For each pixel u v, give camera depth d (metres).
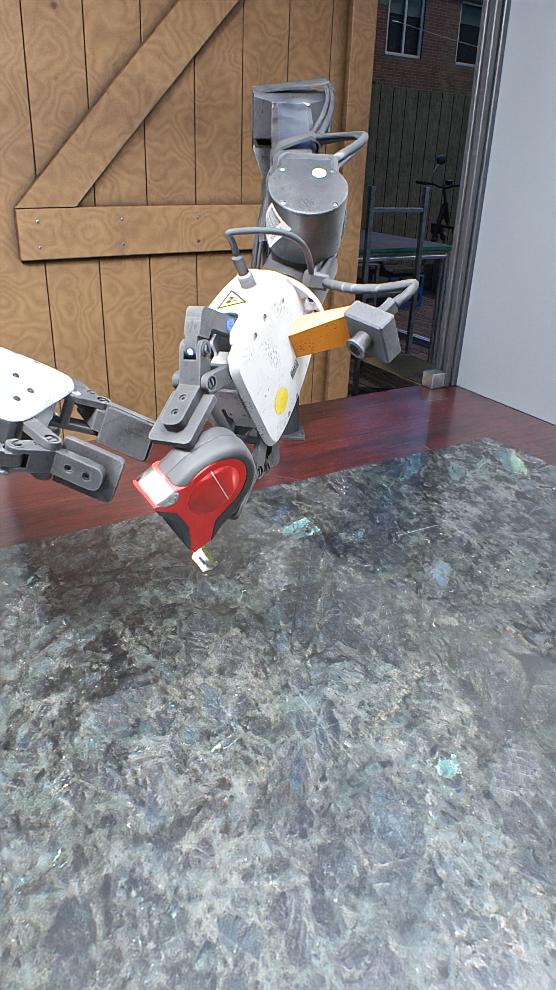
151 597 0.606
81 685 0.503
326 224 0.478
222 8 1.341
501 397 1.126
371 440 0.961
